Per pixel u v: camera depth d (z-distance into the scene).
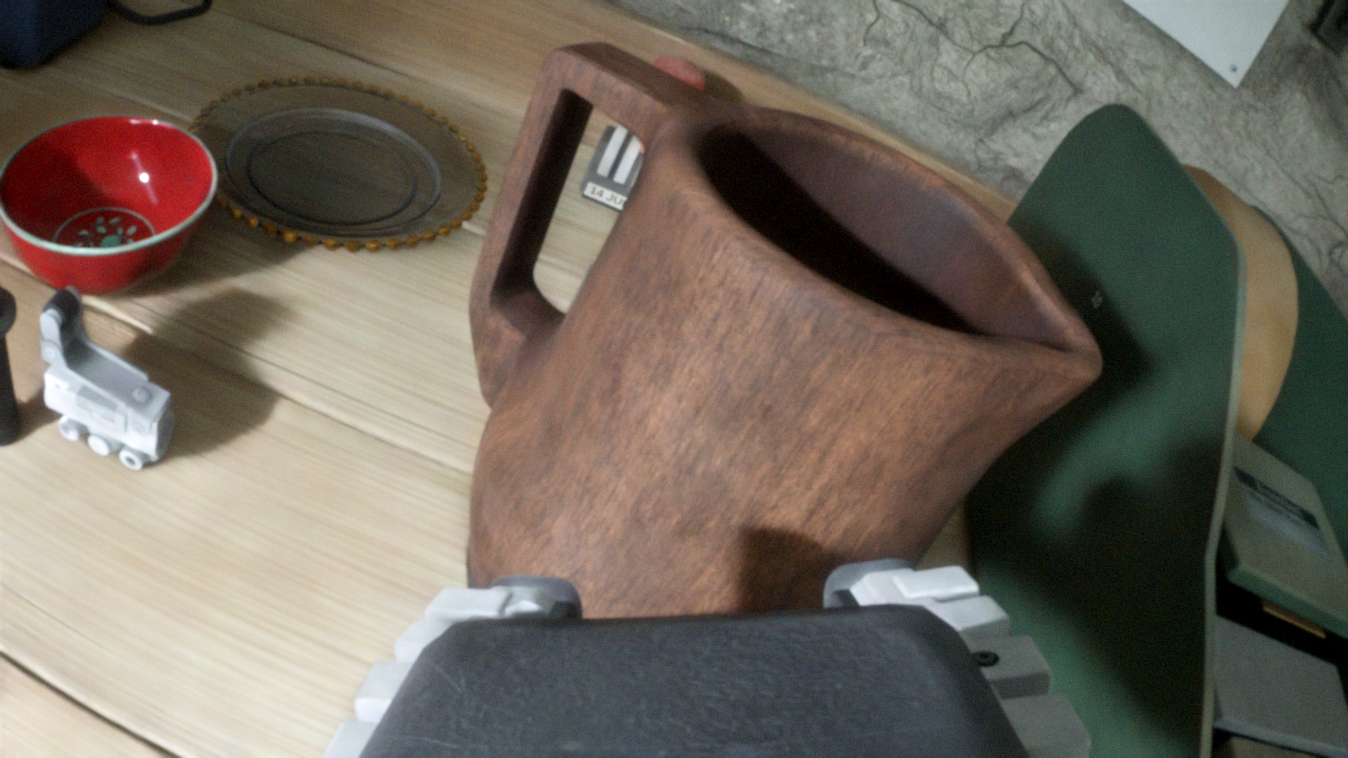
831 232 0.257
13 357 0.275
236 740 0.222
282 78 0.480
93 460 0.264
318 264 0.378
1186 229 0.314
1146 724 0.233
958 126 0.527
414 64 0.524
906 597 0.111
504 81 0.524
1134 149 0.374
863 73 0.514
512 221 0.253
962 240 0.232
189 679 0.228
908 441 0.176
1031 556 0.346
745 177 0.240
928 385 0.166
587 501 0.209
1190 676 0.223
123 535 0.251
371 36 0.514
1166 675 0.235
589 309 0.210
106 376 0.252
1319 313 0.336
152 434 0.258
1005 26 0.474
